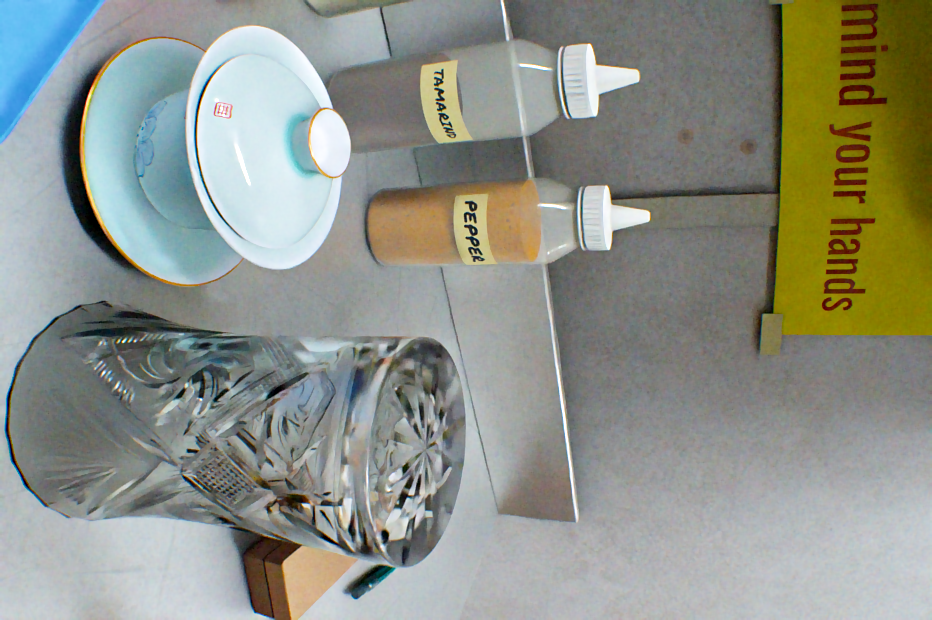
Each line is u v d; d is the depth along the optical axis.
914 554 0.603
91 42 0.236
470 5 0.446
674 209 0.495
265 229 0.237
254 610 0.330
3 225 0.205
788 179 0.450
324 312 0.405
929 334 0.472
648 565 0.745
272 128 0.226
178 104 0.226
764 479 0.615
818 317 0.500
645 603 0.790
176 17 0.280
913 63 0.377
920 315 0.467
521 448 0.677
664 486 0.664
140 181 0.240
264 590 0.323
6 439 0.205
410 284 0.525
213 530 0.306
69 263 0.232
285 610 0.320
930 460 0.537
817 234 0.464
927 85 0.380
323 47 0.399
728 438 0.602
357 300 0.445
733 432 0.596
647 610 0.797
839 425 0.551
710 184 0.477
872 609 0.667
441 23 0.460
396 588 0.498
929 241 0.434
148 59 0.249
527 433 0.661
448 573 0.604
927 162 0.406
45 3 0.212
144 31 0.262
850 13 0.376
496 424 0.669
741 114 0.441
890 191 0.427
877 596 0.653
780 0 0.387
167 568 0.276
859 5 0.371
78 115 0.233
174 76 0.266
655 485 0.668
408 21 0.467
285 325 0.367
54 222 0.225
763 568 0.686
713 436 0.607
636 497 0.687
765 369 0.547
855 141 0.418
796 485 0.605
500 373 0.628
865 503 0.589
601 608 0.826
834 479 0.586
